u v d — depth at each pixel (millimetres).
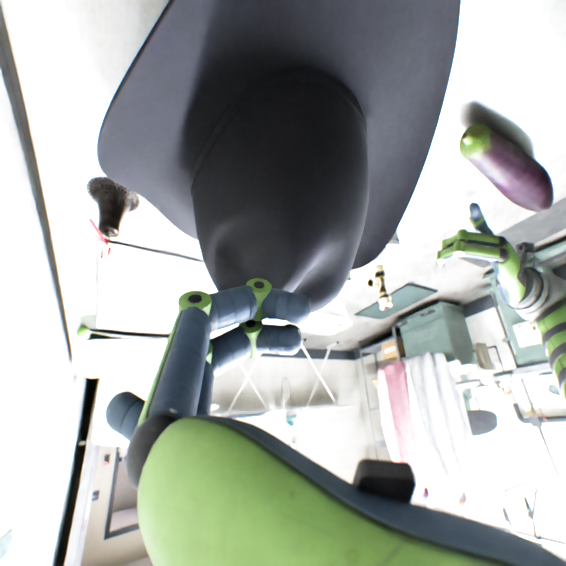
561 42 284
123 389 1381
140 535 5070
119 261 500
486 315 3786
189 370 103
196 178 296
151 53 183
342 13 217
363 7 218
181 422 79
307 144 221
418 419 1835
